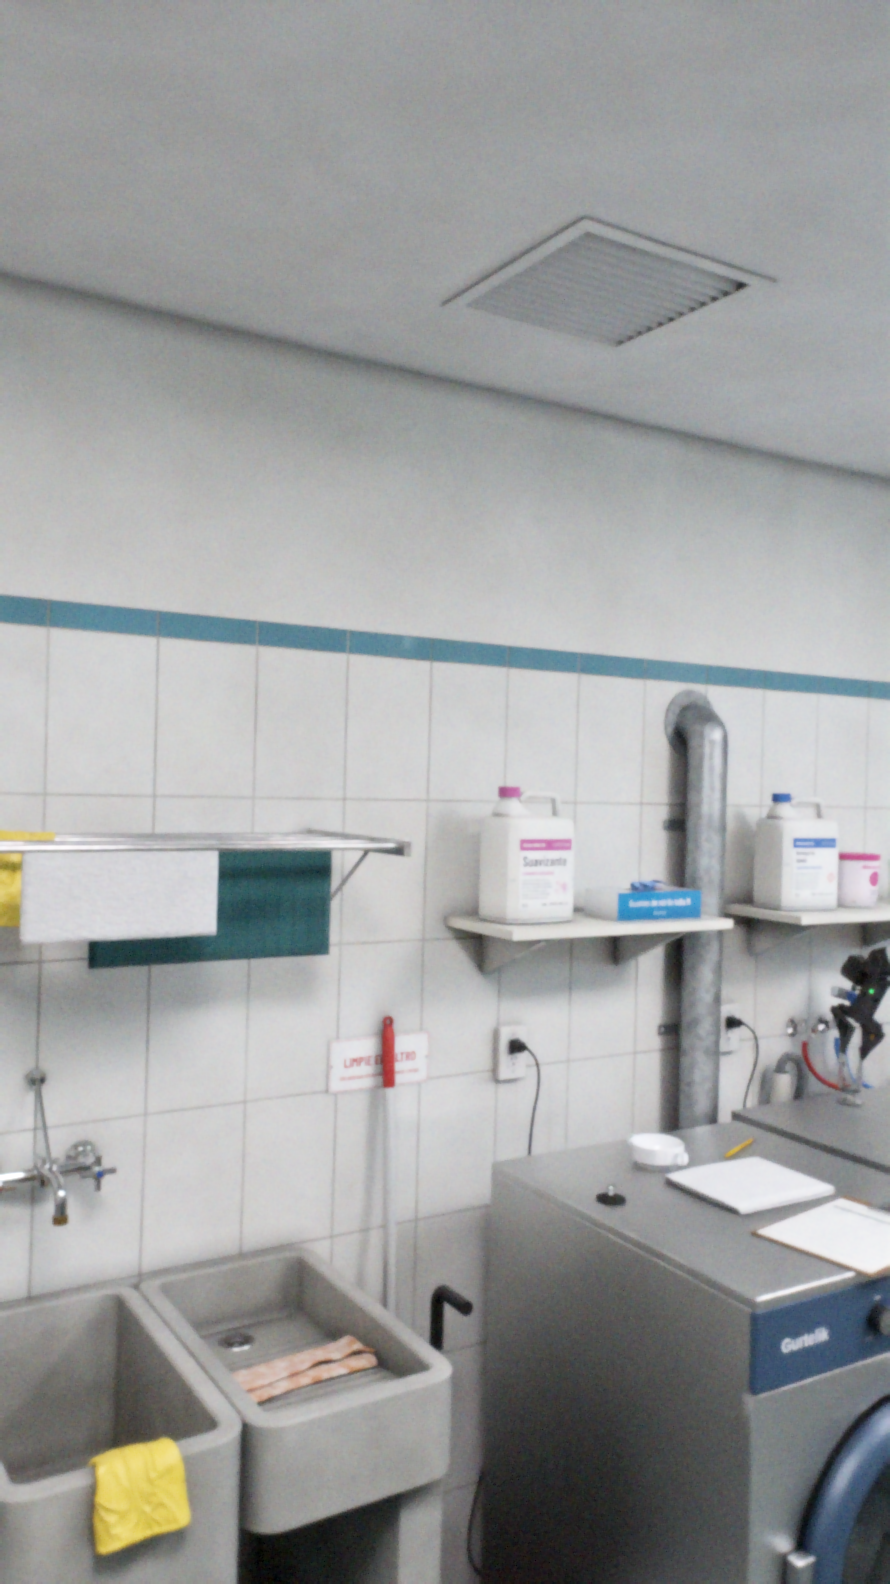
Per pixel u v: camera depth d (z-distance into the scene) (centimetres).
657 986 294.1
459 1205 265.4
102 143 166.6
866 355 238.7
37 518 215.4
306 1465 180.3
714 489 300.2
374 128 160.4
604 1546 217.4
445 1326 264.2
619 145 163.0
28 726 215.4
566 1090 280.3
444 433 259.0
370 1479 186.1
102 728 222.2
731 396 265.0
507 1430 243.3
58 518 217.3
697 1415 198.0
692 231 187.3
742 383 256.4
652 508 289.9
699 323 223.9
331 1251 249.4
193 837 212.2
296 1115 244.4
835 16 135.7
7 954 214.4
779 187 173.3
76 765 219.9
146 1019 227.7
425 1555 196.3
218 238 194.2
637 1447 210.3
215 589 232.9
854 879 304.6
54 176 176.2
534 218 184.2
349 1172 251.0
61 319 217.0
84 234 194.6
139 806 226.1
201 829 232.5
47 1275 219.4
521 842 249.0
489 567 265.8
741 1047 309.4
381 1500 198.8
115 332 222.0
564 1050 279.7
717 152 164.3
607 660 283.8
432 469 257.7
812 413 275.8
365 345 239.5
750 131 159.0
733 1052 308.0
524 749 271.9
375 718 251.8
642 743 290.2
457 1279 265.6
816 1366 194.7
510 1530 241.9
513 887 248.8
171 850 189.4
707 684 300.8
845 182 171.7
